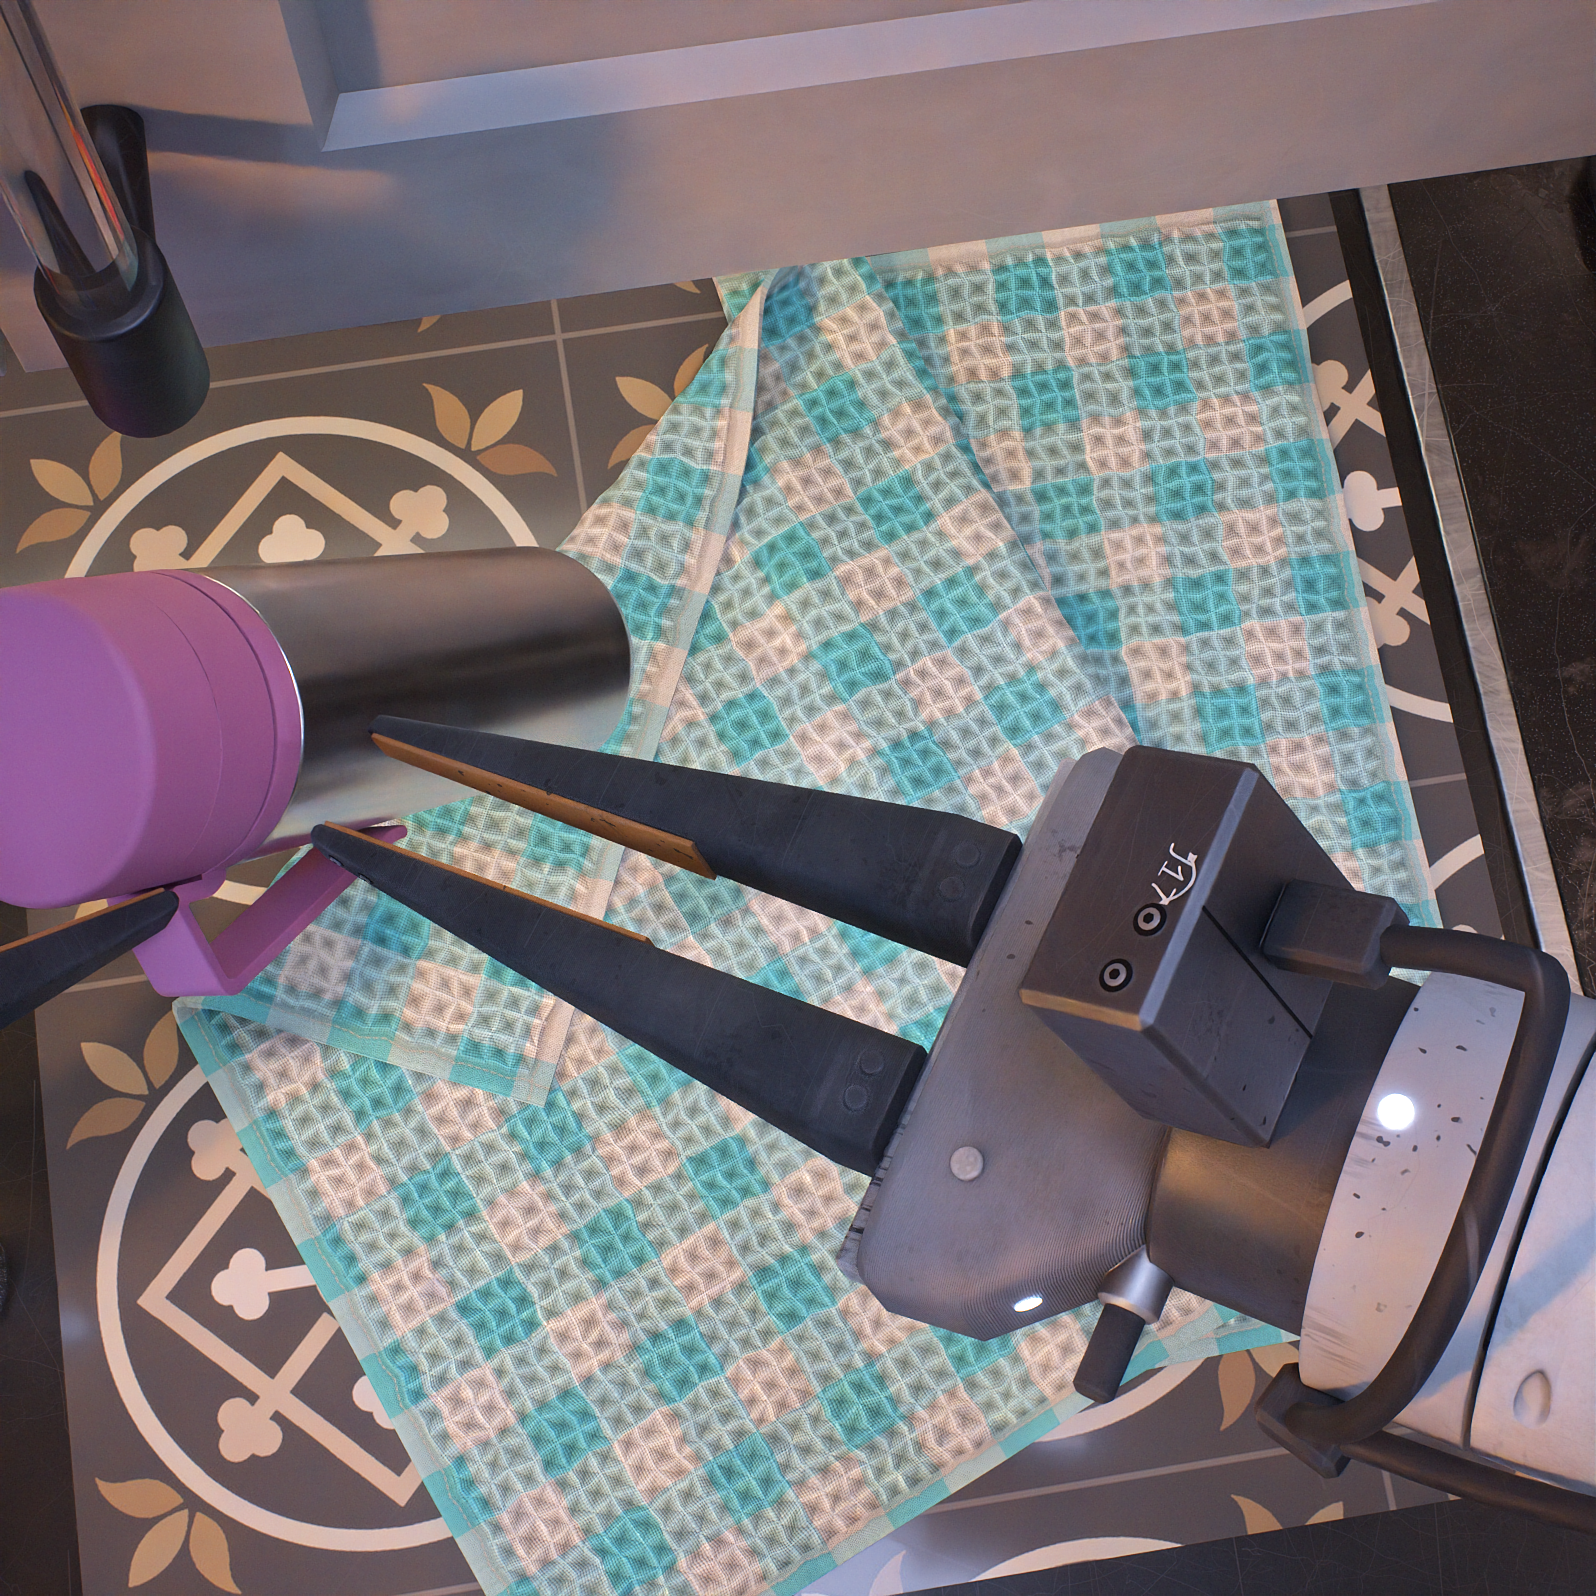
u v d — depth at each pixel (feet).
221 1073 3.130
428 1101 3.125
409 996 3.150
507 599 2.054
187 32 1.293
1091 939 1.263
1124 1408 3.051
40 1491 3.010
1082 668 3.248
